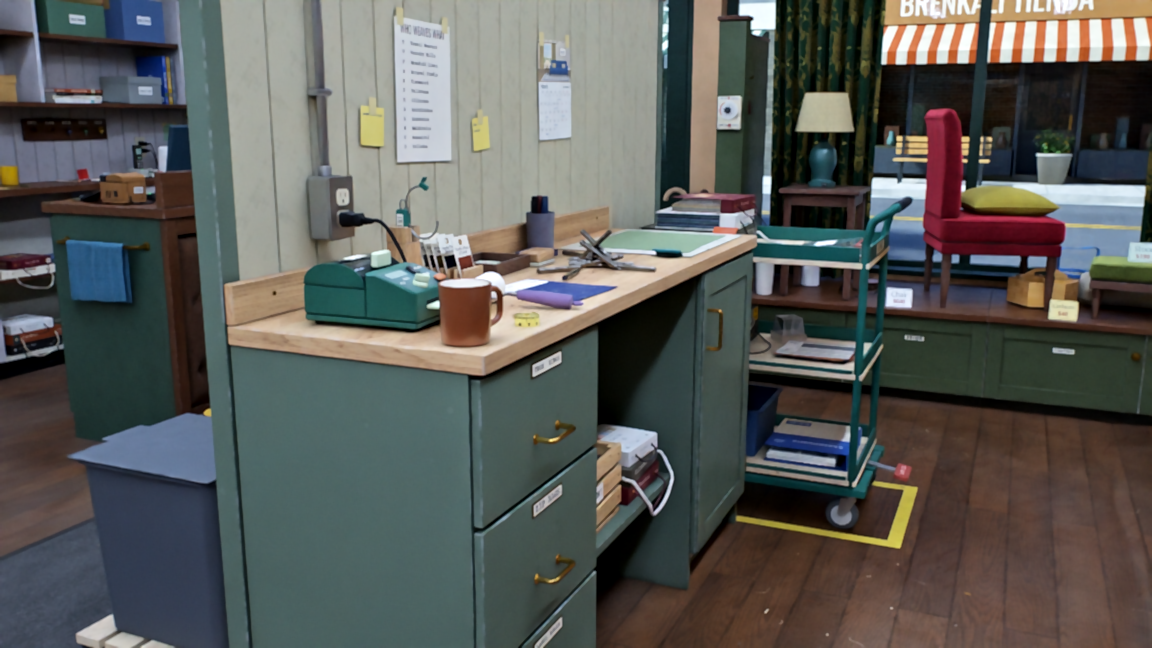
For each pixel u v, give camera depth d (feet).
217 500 5.811
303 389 5.209
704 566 9.094
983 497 10.768
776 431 10.646
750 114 16.052
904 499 10.697
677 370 8.283
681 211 10.252
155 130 18.835
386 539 5.172
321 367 5.131
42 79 16.591
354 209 6.307
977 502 10.627
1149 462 11.880
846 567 9.083
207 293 5.338
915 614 8.228
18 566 9.012
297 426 5.274
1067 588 8.691
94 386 12.356
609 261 7.296
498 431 4.989
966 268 16.590
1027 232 13.687
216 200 5.201
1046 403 13.630
